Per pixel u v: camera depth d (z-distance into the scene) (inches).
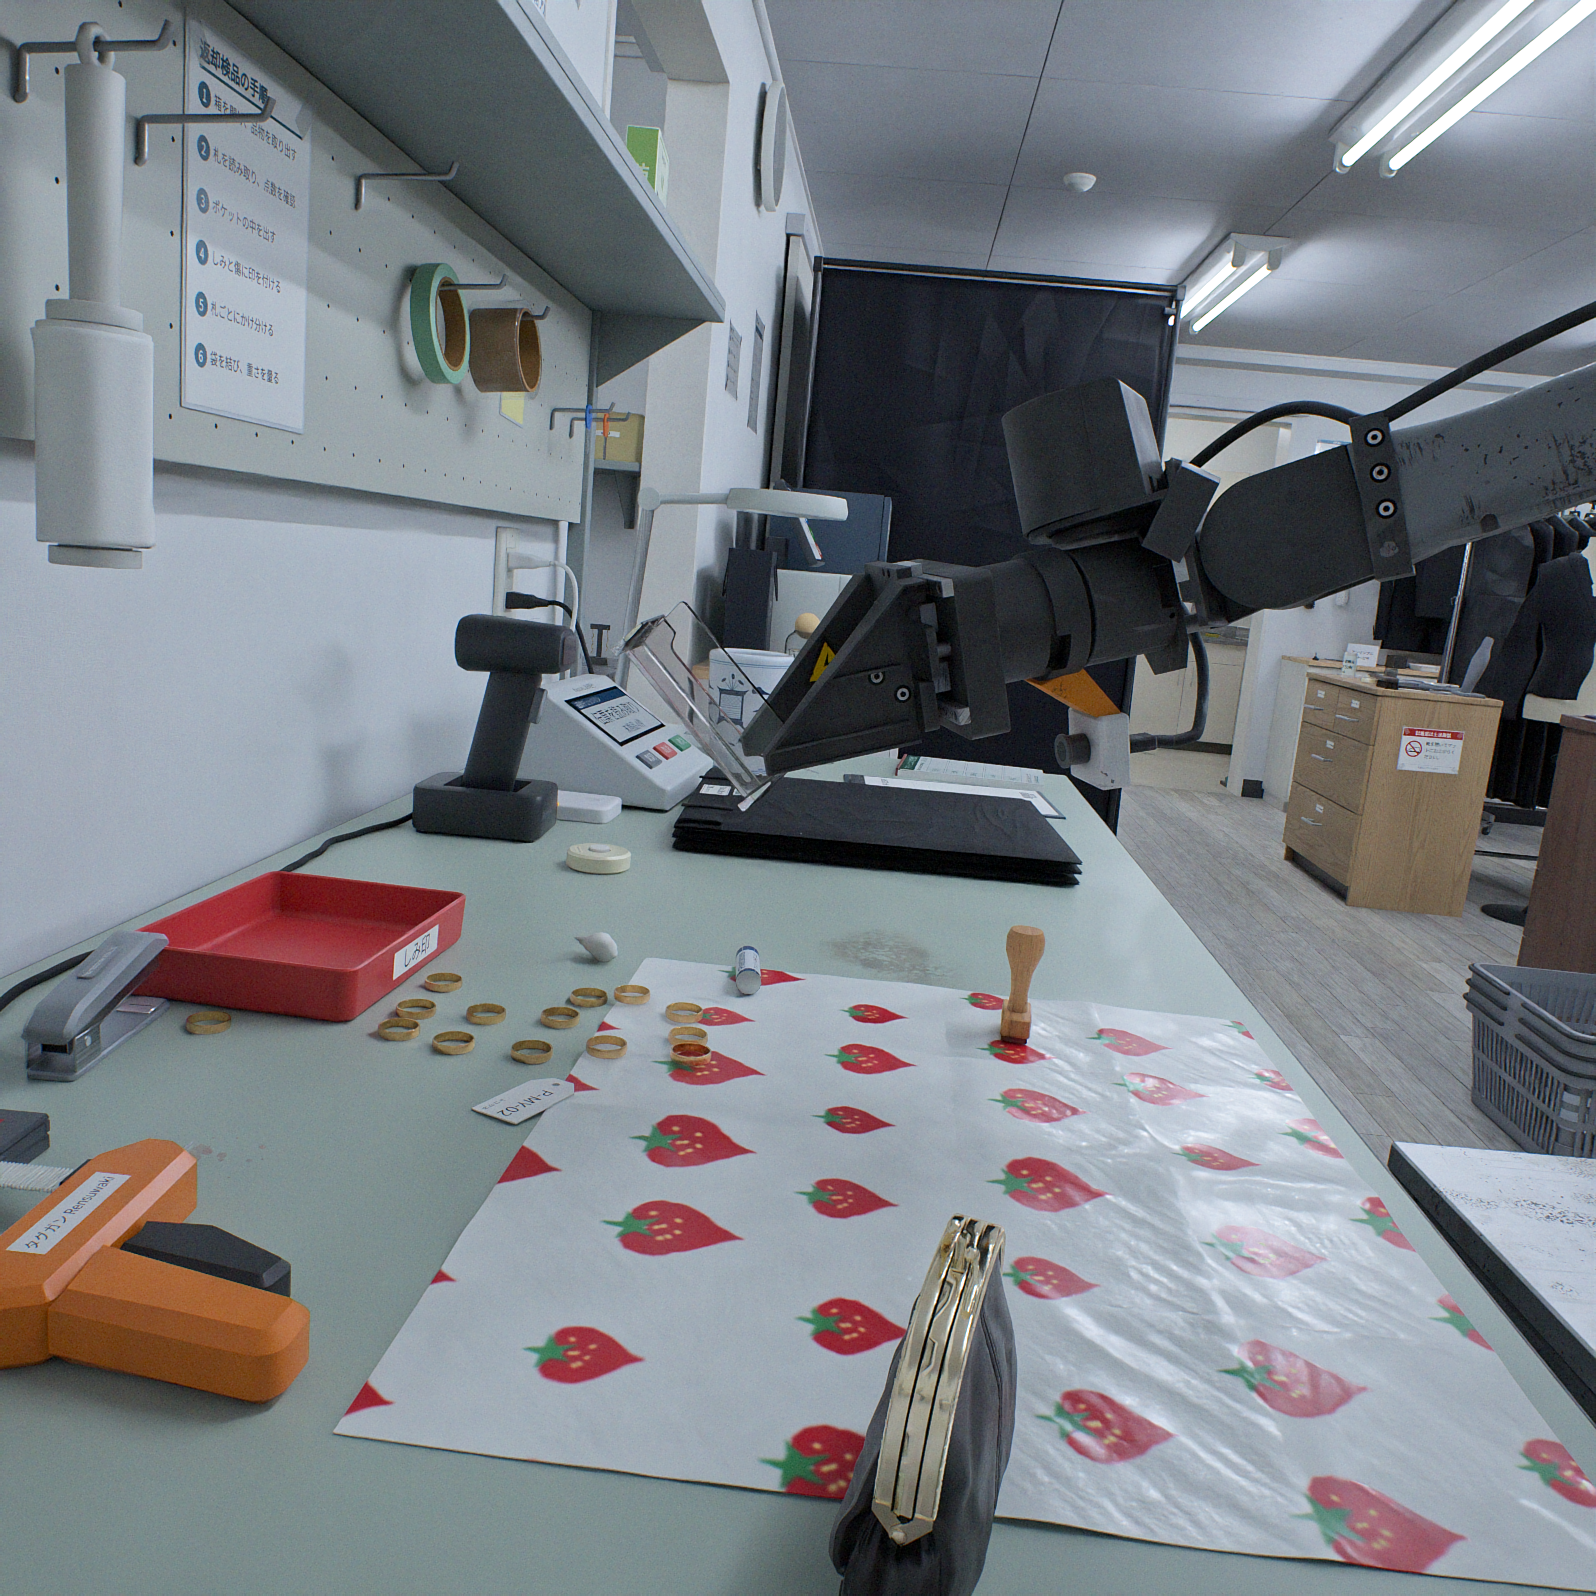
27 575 26.85
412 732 50.15
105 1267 15.13
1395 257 183.18
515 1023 26.77
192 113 28.69
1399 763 183.62
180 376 29.51
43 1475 13.08
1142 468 22.39
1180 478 21.85
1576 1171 26.74
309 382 35.88
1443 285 195.75
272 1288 15.68
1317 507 21.25
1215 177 156.26
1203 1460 14.96
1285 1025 131.45
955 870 43.40
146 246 27.66
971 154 156.46
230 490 34.70
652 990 29.41
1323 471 21.13
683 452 111.69
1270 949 160.20
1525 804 197.34
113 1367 14.52
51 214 24.51
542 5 38.16
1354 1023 134.04
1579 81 118.18
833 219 191.82
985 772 65.25
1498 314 210.33
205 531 33.66
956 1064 26.61
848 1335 16.81
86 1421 13.93
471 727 57.31
